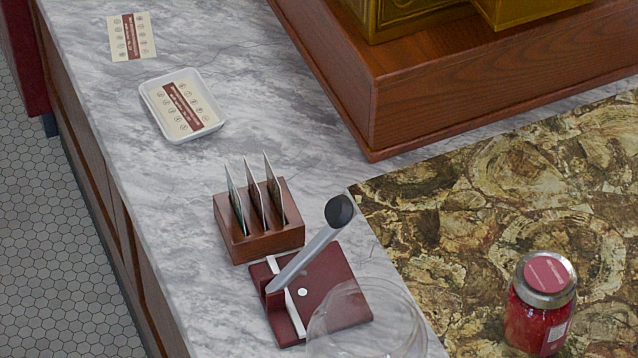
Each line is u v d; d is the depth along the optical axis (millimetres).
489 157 1308
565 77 1349
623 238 1232
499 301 1176
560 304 1068
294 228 1193
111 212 2030
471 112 1318
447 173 1292
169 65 1405
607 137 1331
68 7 1475
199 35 1442
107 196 2012
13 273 2333
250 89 1379
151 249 1218
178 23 1456
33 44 2357
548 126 1342
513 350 1137
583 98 1374
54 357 2203
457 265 1206
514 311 1096
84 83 1383
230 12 1471
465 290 1185
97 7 1475
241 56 1417
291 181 1282
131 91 1374
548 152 1315
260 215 1191
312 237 1230
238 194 1146
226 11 1473
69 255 2365
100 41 1432
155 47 1426
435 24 1250
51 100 2415
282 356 1131
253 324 1155
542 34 1265
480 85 1291
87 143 2056
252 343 1140
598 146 1322
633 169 1299
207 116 1338
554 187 1279
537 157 1309
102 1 1483
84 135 2062
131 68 1401
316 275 1181
